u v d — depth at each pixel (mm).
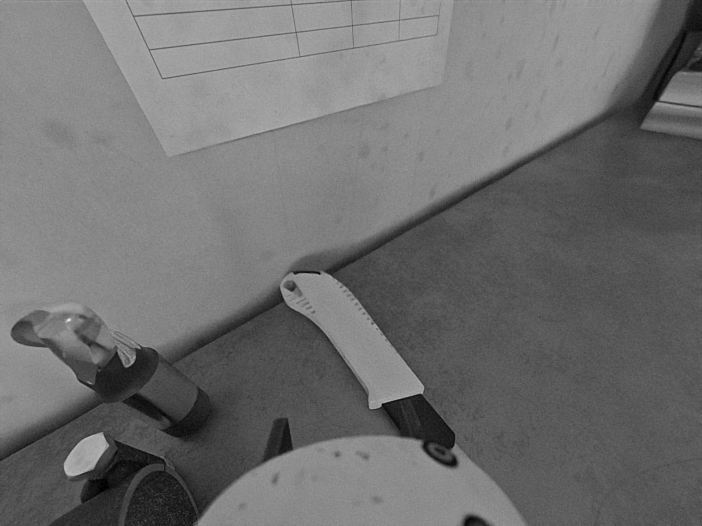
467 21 207
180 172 148
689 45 491
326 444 59
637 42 413
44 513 129
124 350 109
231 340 190
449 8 190
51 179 120
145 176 139
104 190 133
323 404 155
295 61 151
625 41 387
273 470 55
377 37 171
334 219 234
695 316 178
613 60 397
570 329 178
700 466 124
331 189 215
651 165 321
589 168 326
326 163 200
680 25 485
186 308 194
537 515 117
